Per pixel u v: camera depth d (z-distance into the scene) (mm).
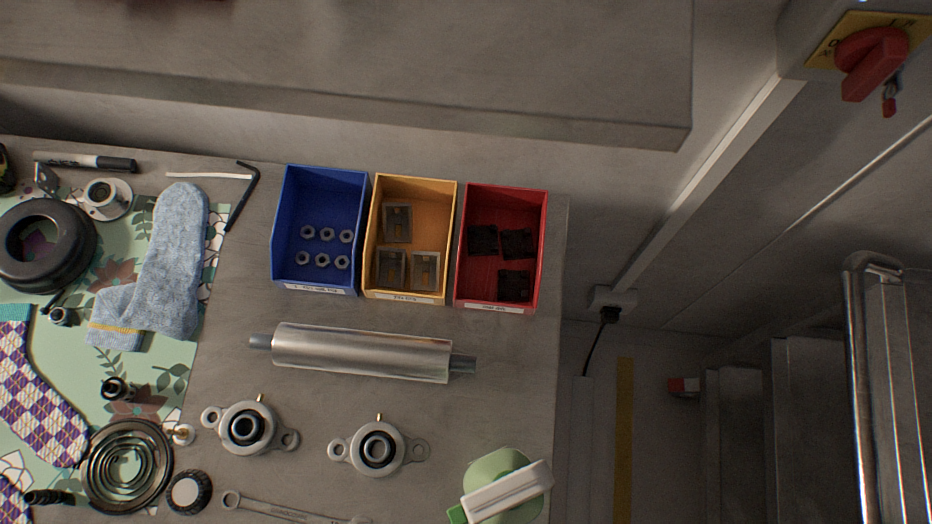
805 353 1191
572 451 1610
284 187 833
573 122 386
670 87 387
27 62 396
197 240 872
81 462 794
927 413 848
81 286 862
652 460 1608
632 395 1654
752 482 1426
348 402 816
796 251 1112
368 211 867
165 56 395
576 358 1684
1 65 403
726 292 1349
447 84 389
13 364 826
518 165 931
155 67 393
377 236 877
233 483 788
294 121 889
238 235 884
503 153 903
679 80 389
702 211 1006
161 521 776
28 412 809
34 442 798
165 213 883
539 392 818
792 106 735
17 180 910
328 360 774
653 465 1605
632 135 393
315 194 899
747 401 1478
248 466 794
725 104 744
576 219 1085
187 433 793
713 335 1670
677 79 389
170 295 832
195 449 800
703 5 606
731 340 1676
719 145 820
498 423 807
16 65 401
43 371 829
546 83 389
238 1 407
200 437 804
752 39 641
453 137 877
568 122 387
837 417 1157
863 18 508
